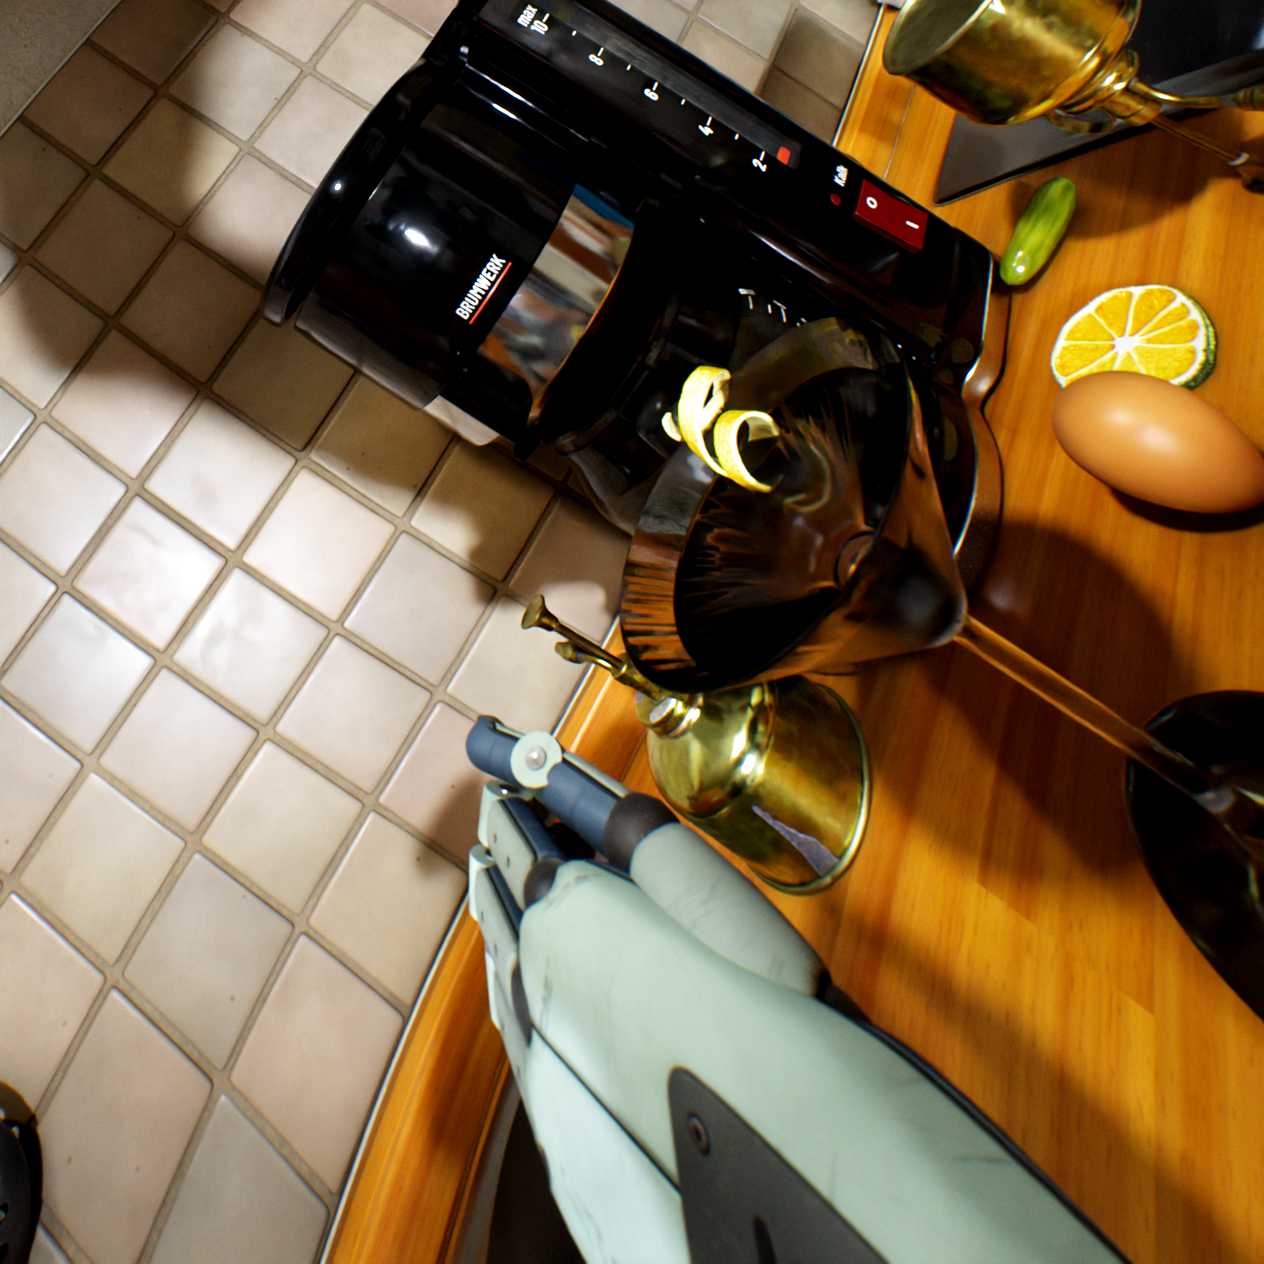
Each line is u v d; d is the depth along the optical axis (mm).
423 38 599
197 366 503
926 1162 101
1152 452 220
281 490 480
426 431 497
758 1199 106
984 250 372
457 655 449
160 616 446
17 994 371
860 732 292
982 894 230
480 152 349
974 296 354
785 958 124
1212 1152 179
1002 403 330
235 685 434
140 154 553
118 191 544
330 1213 353
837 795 275
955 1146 103
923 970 234
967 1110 107
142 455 481
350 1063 369
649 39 402
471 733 193
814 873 272
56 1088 361
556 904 143
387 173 340
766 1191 106
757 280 405
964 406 330
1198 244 287
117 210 537
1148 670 226
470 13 386
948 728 265
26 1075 361
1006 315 353
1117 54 262
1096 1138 192
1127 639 234
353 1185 352
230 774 415
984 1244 95
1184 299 276
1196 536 234
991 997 218
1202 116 319
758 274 398
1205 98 267
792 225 359
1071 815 223
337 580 461
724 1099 113
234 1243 348
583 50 390
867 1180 101
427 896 397
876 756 282
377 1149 351
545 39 389
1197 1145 181
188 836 403
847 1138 104
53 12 596
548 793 170
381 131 341
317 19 600
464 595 461
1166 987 194
